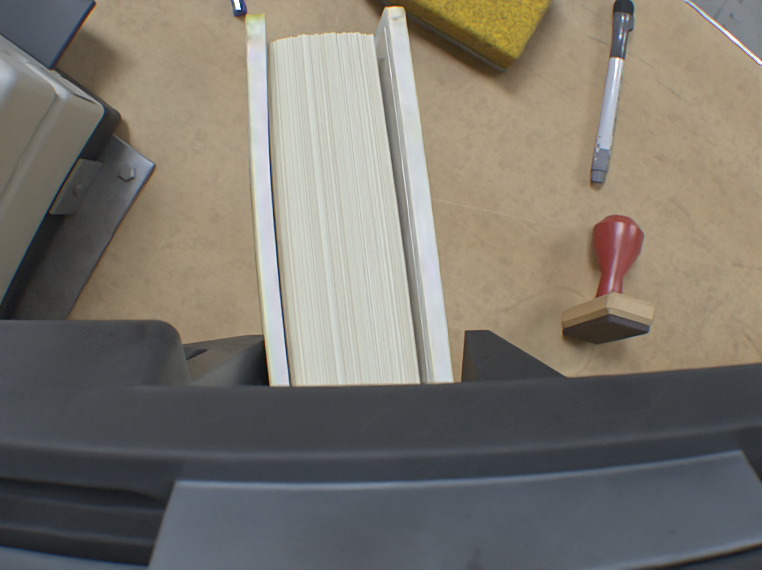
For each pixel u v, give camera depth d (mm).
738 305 372
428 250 83
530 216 360
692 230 365
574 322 346
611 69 341
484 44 318
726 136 358
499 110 352
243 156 351
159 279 358
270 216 78
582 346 372
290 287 81
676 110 355
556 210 360
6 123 227
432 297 82
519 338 369
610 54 342
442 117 352
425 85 349
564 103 353
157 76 343
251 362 77
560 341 371
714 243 366
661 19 347
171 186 351
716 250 367
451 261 362
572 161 357
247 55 81
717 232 365
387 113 93
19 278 329
